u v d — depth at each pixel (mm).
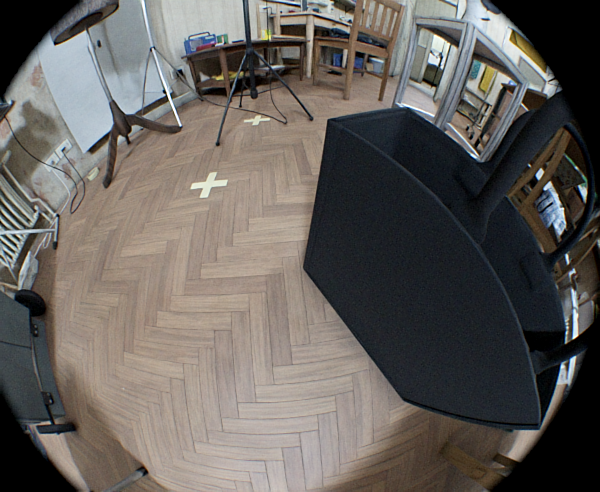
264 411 276
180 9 365
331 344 342
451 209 86
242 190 542
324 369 318
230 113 853
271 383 307
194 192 547
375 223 154
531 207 320
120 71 478
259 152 636
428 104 1318
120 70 472
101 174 699
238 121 788
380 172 120
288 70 1376
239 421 262
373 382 296
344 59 1423
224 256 439
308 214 494
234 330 359
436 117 448
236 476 180
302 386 303
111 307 365
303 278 412
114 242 467
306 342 346
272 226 477
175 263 431
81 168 687
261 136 696
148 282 405
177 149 696
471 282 84
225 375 312
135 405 245
